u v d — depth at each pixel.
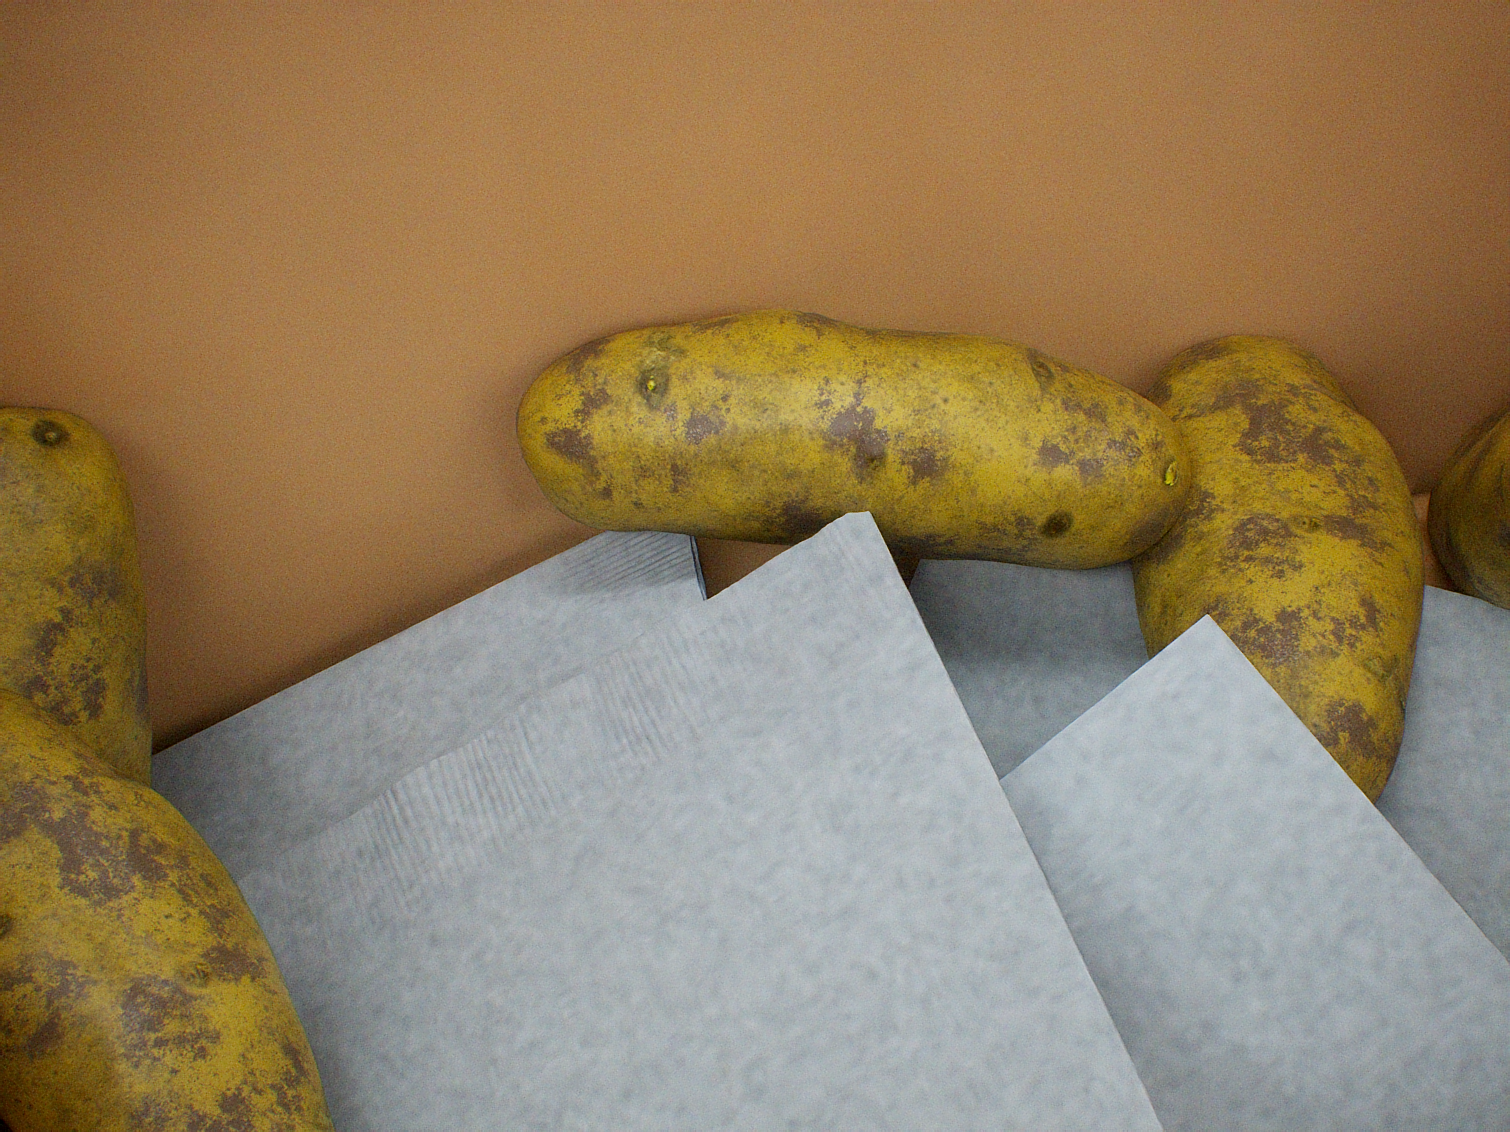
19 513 0.445
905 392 0.462
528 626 0.498
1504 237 0.529
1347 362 0.543
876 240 0.488
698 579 0.486
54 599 0.449
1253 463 0.490
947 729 0.434
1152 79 0.478
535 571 0.505
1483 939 0.434
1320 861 0.438
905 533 0.474
